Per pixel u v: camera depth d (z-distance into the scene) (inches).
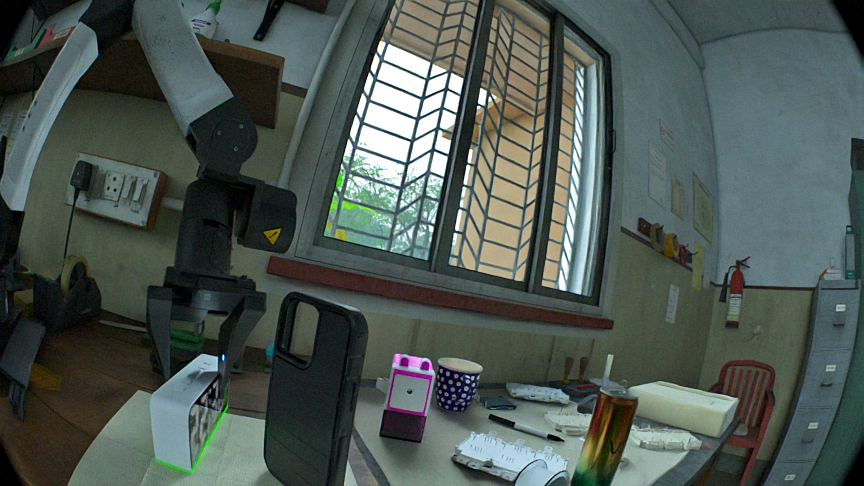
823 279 31.38
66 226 15.32
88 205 15.58
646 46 57.41
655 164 53.49
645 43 57.38
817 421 19.02
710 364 69.64
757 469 40.68
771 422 44.10
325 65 25.54
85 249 16.59
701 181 68.36
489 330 34.31
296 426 8.61
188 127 9.80
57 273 14.65
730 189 73.08
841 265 31.20
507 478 13.48
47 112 4.51
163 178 19.56
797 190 50.06
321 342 8.64
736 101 69.73
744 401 55.67
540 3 41.72
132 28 7.97
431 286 30.97
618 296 46.07
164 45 8.23
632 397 12.92
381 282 27.57
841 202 31.01
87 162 14.93
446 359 26.33
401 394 17.58
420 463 15.07
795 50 36.24
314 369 8.60
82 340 10.93
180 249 9.60
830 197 36.41
